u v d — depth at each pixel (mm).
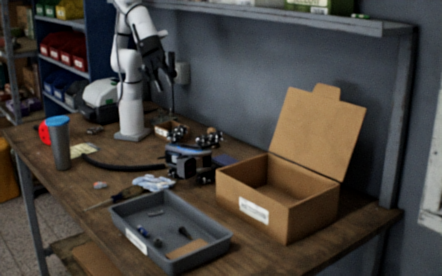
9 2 3652
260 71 1627
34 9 2734
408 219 1267
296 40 1457
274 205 1106
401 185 1264
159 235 1151
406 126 1190
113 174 1498
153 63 1442
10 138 1815
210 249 1044
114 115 1973
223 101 1839
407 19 1130
